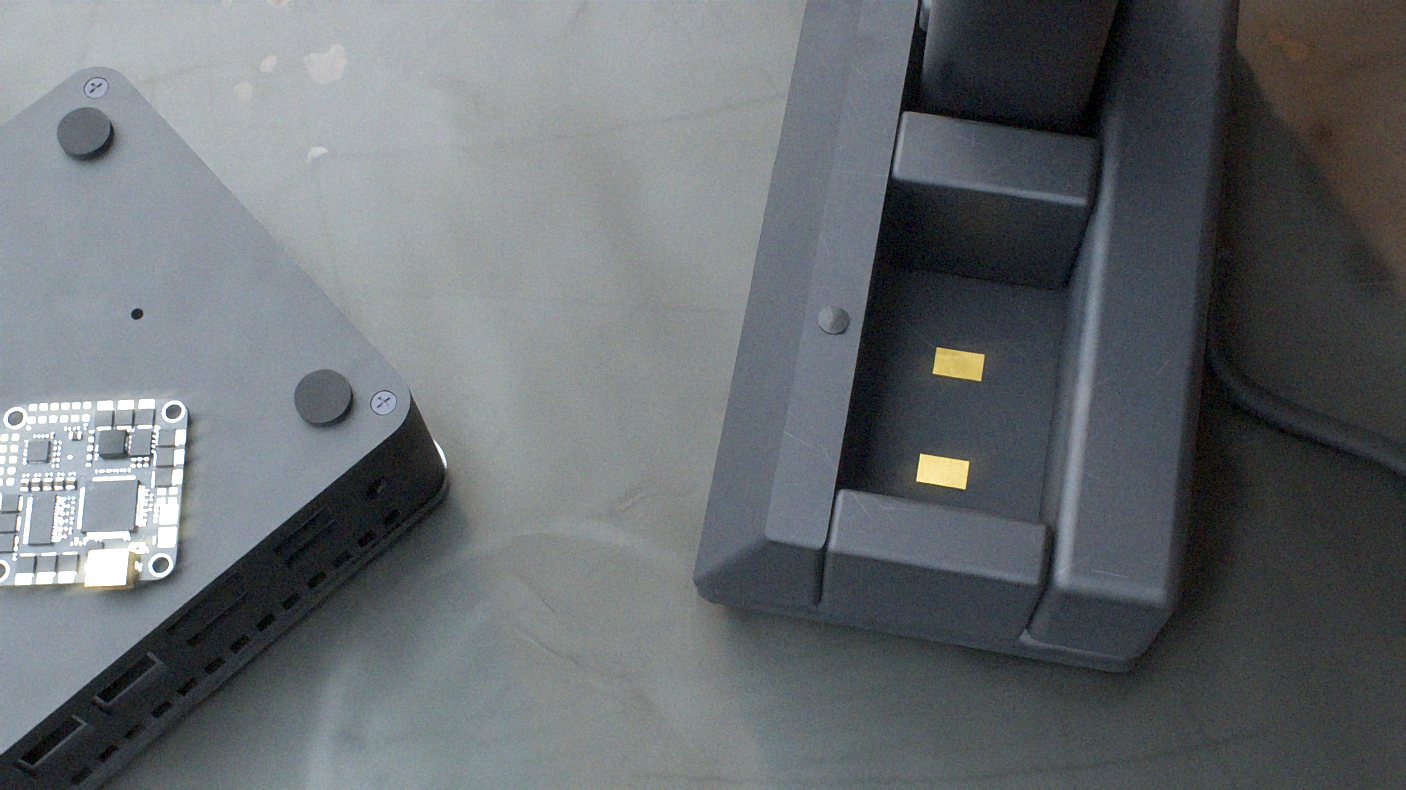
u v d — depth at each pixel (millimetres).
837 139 367
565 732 381
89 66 445
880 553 335
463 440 405
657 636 387
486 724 382
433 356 413
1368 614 384
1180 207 359
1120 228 358
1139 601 332
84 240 376
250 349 365
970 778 374
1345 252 415
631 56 441
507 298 418
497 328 415
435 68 441
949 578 337
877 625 374
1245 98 430
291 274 371
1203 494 395
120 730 366
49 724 342
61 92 389
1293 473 396
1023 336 393
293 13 448
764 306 383
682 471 401
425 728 382
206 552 350
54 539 349
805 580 355
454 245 423
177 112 439
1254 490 395
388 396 361
